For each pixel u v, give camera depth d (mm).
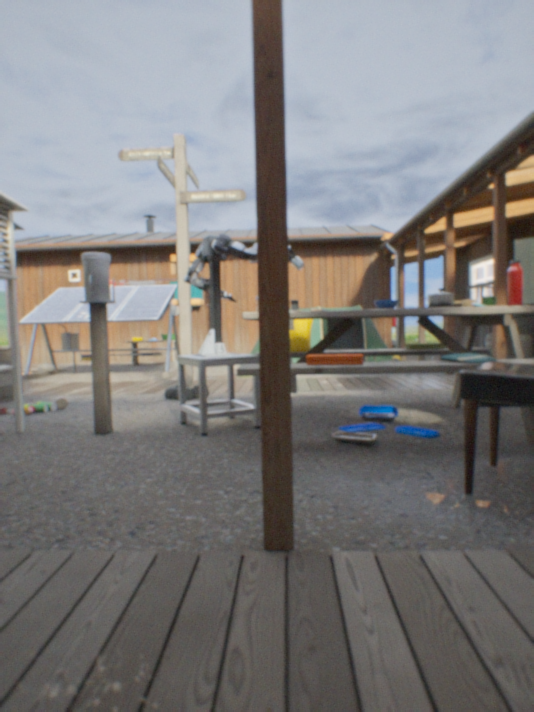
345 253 9340
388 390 4666
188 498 1806
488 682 836
